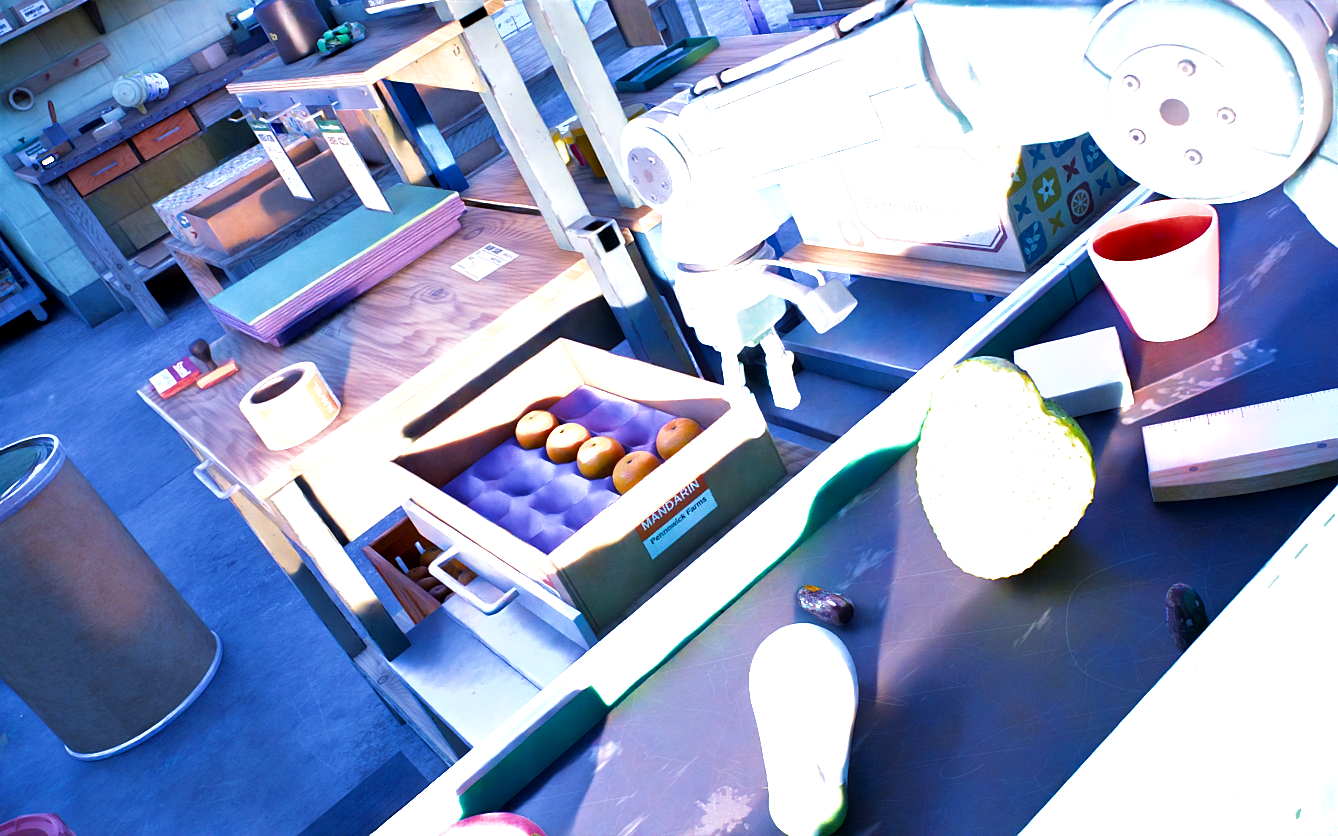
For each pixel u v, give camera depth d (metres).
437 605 1.998
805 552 1.062
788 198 1.797
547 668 1.415
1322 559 0.724
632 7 1.889
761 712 0.842
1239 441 0.944
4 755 3.044
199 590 3.358
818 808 0.778
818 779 0.786
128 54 6.282
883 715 0.871
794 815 0.781
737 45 2.336
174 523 3.820
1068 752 0.781
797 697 0.826
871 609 0.968
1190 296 1.062
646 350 1.753
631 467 1.376
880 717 0.871
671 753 0.927
